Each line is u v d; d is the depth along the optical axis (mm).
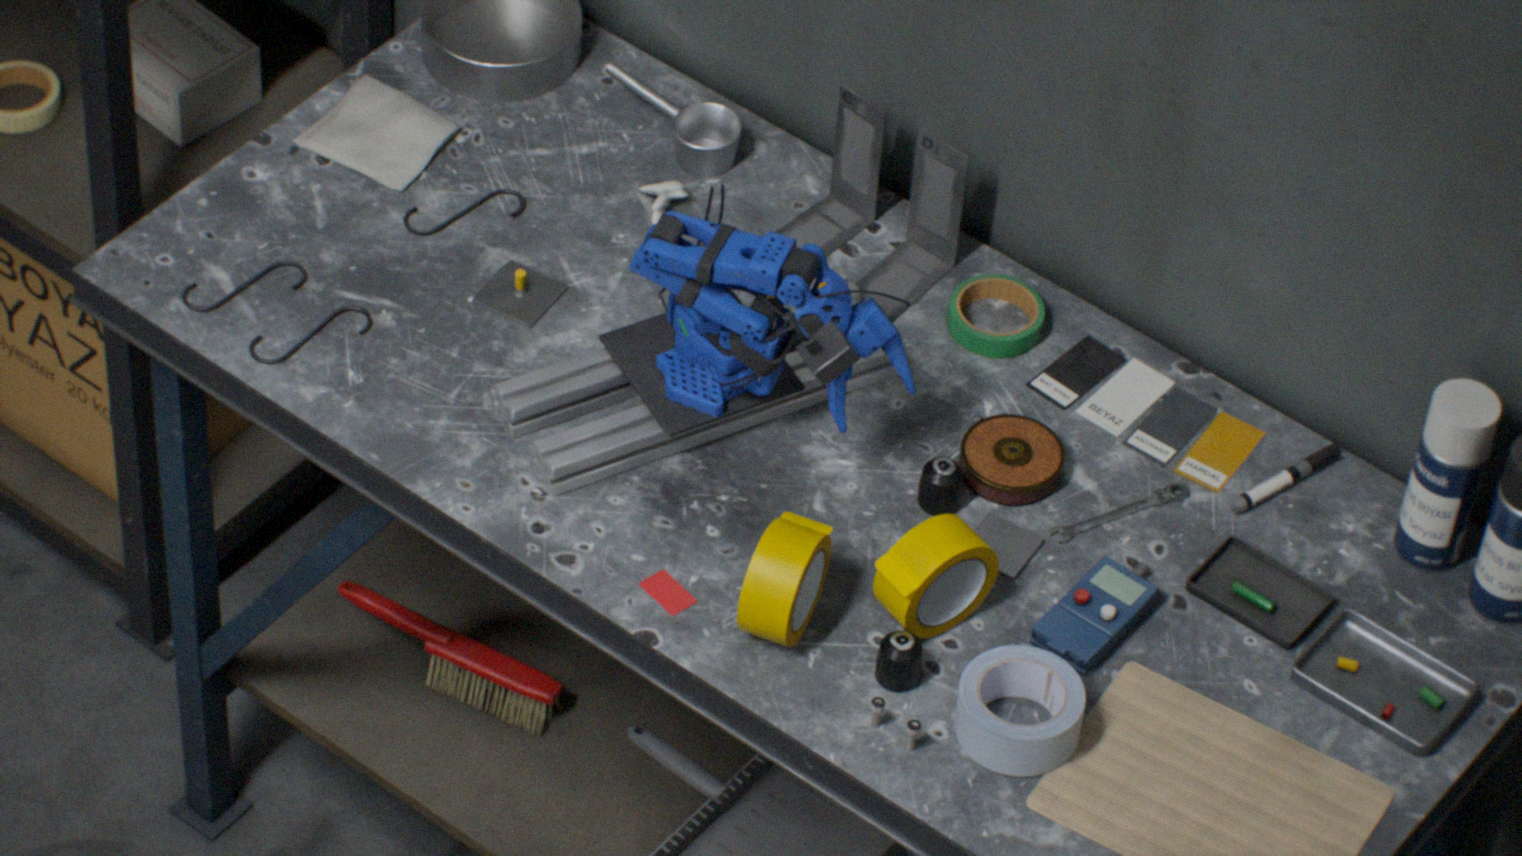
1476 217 3375
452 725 4151
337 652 4214
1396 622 3492
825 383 3403
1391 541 3564
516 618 4265
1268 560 3524
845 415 3499
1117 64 3562
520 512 3524
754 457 3591
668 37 3970
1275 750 3374
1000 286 3749
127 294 3694
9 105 4266
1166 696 3411
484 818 4064
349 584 4189
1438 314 3475
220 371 3638
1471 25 3250
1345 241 3500
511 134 3890
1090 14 3547
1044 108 3661
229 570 4620
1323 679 3433
